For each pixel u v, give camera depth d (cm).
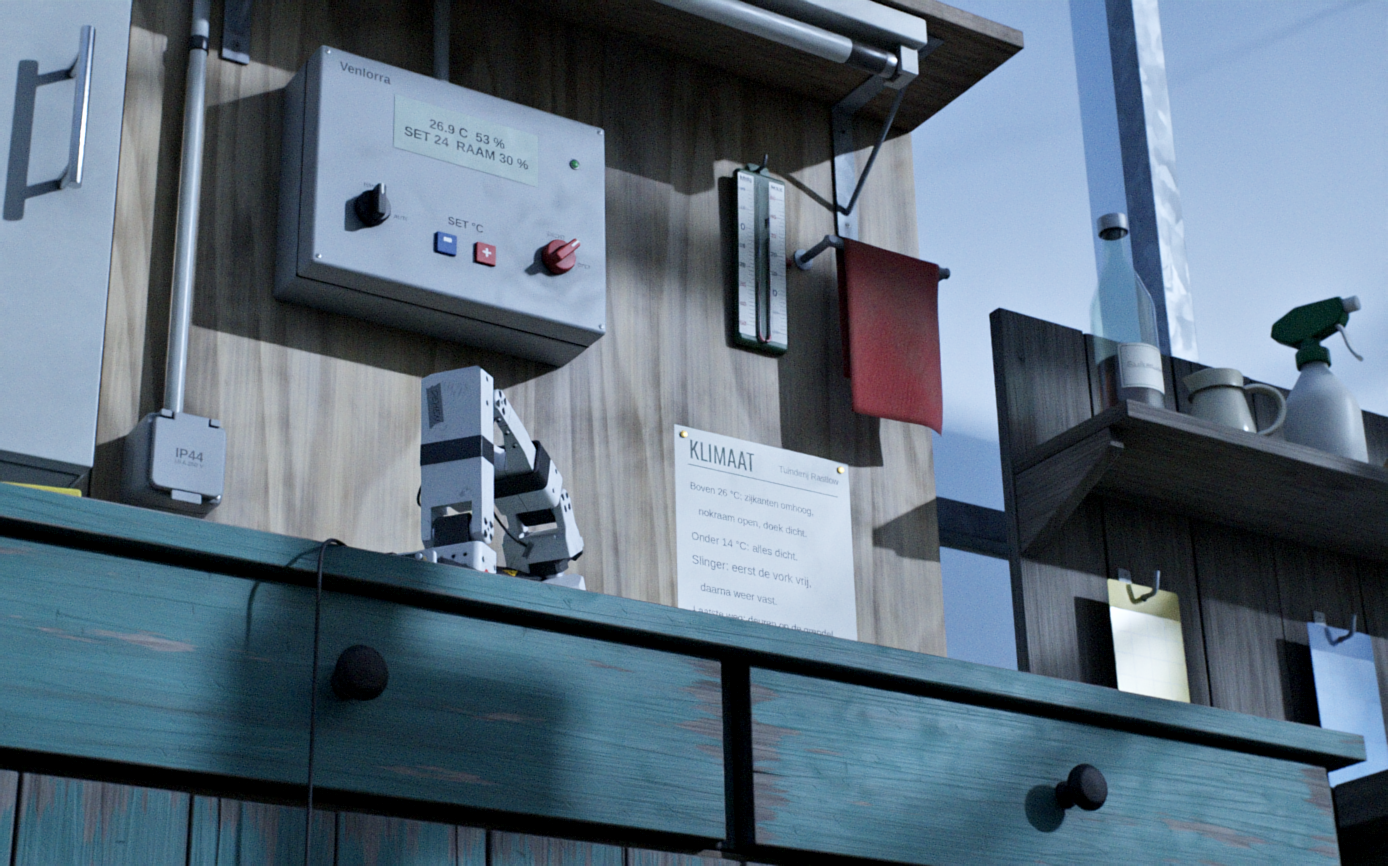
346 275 206.1
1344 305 266.0
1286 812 183.5
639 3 237.6
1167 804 177.0
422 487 180.8
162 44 213.2
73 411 178.0
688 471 228.5
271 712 140.1
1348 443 258.8
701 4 227.3
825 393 241.9
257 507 201.9
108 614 136.7
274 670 141.2
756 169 246.2
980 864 165.2
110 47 191.0
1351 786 201.7
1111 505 255.9
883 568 237.8
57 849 130.1
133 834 132.7
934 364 243.2
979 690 169.1
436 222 212.1
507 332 217.2
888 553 238.8
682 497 227.0
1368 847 206.6
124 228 204.5
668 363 232.0
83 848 130.9
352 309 212.2
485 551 177.4
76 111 182.4
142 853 132.6
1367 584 274.3
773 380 238.7
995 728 170.4
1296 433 261.3
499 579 150.3
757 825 156.2
